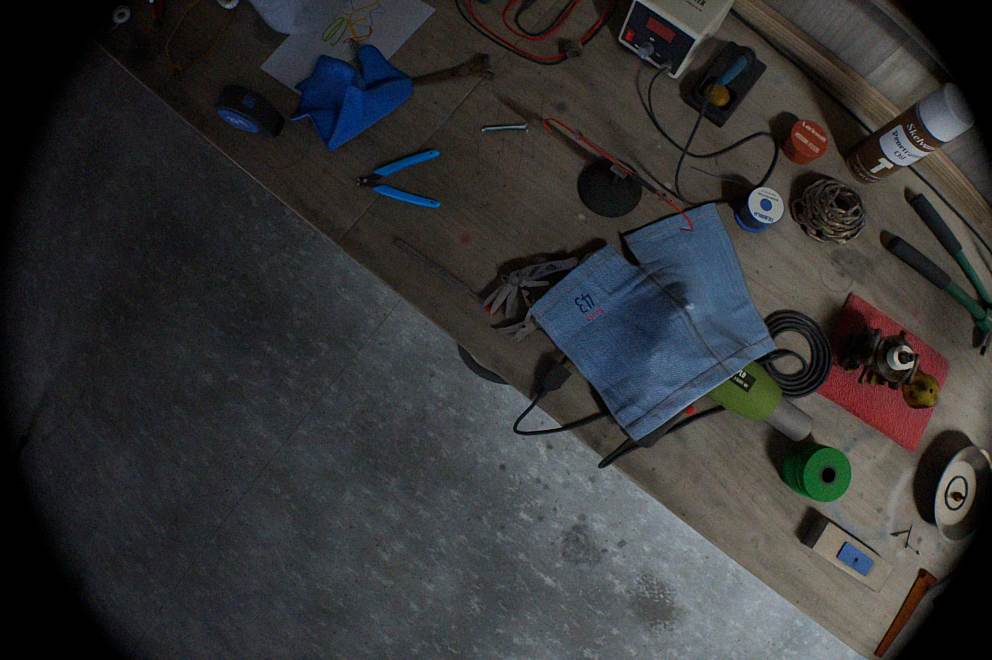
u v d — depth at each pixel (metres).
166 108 1.609
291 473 1.461
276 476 1.460
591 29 0.639
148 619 1.407
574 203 0.614
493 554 1.427
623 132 0.624
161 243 1.550
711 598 1.400
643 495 1.440
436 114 0.630
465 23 0.646
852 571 0.532
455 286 0.594
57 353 1.514
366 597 1.416
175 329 1.516
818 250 0.603
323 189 0.621
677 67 0.605
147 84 0.646
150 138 1.597
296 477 1.459
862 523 0.563
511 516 1.439
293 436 1.473
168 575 1.426
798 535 0.564
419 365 1.493
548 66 0.636
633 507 1.436
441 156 0.623
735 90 0.600
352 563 1.428
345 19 0.649
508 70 0.636
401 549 1.432
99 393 1.496
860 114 0.625
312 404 1.484
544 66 0.636
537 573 1.419
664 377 0.519
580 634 1.395
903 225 0.606
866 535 0.561
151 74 0.648
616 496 1.441
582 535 1.430
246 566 1.429
